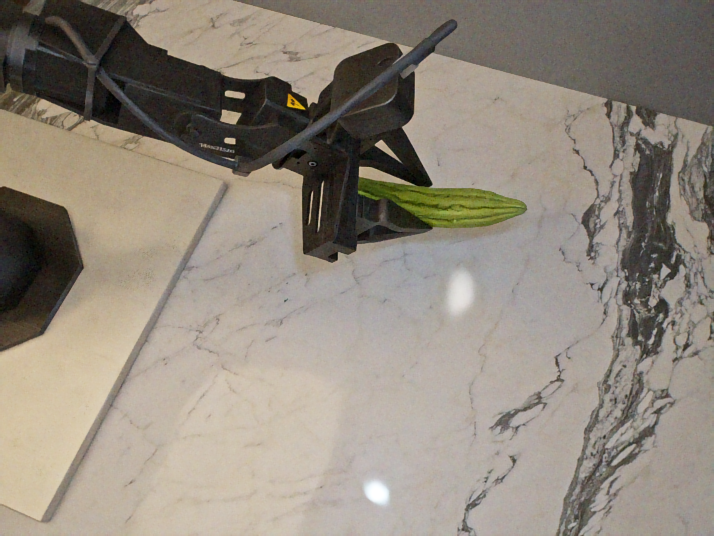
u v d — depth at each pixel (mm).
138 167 684
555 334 606
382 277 637
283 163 396
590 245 648
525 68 735
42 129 709
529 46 701
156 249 639
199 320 620
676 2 585
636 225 657
